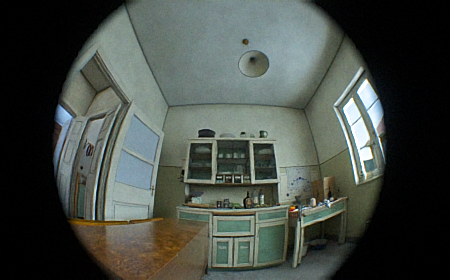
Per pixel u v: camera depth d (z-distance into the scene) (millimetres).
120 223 626
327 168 1772
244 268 1115
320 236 1468
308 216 1150
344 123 1397
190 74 1988
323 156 1920
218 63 1793
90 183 931
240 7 918
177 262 378
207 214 1386
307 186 1901
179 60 1705
